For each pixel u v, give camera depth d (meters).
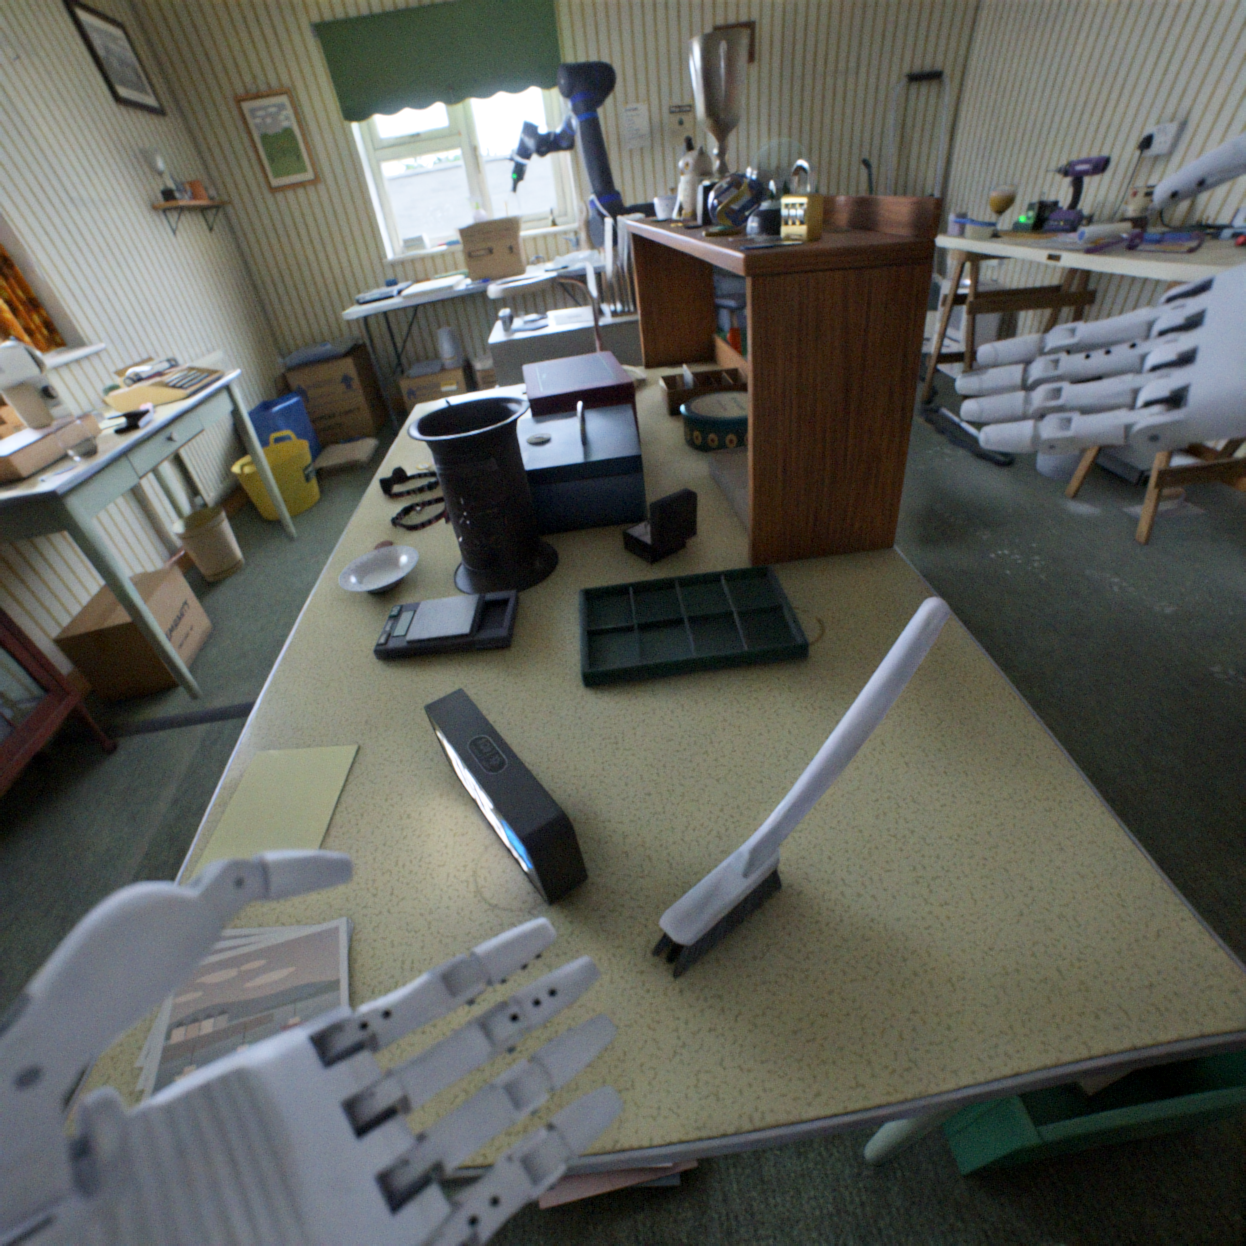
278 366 3.703
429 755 0.499
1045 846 0.368
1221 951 0.304
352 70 2.846
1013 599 1.750
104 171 2.344
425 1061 0.169
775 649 0.525
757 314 0.487
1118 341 0.244
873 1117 0.275
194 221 2.908
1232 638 1.510
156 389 1.885
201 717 1.772
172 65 2.807
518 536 0.650
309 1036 0.153
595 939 0.366
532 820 0.350
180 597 2.007
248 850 0.440
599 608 0.618
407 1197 0.141
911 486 2.361
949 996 0.311
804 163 0.464
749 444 0.572
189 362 2.771
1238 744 1.254
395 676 0.584
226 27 2.745
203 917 0.134
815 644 0.547
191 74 2.832
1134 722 1.343
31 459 1.456
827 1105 0.281
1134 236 1.803
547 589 0.666
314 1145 0.133
